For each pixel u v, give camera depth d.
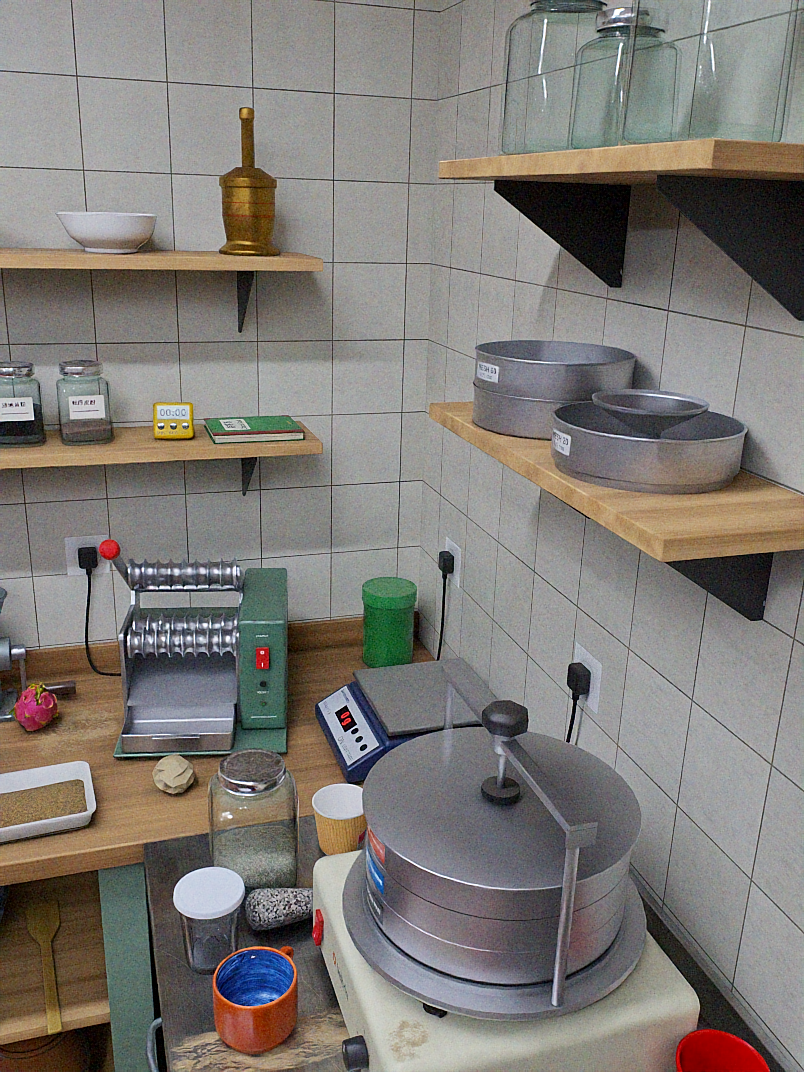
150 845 1.480
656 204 1.199
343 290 1.936
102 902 1.531
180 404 1.790
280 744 1.736
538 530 1.585
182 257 1.631
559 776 1.142
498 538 1.745
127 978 1.591
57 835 1.496
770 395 1.025
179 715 1.795
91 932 1.831
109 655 2.006
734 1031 1.137
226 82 1.751
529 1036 0.997
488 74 1.641
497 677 1.797
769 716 1.065
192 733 1.693
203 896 1.218
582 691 1.447
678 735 1.238
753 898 1.115
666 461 0.955
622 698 1.366
